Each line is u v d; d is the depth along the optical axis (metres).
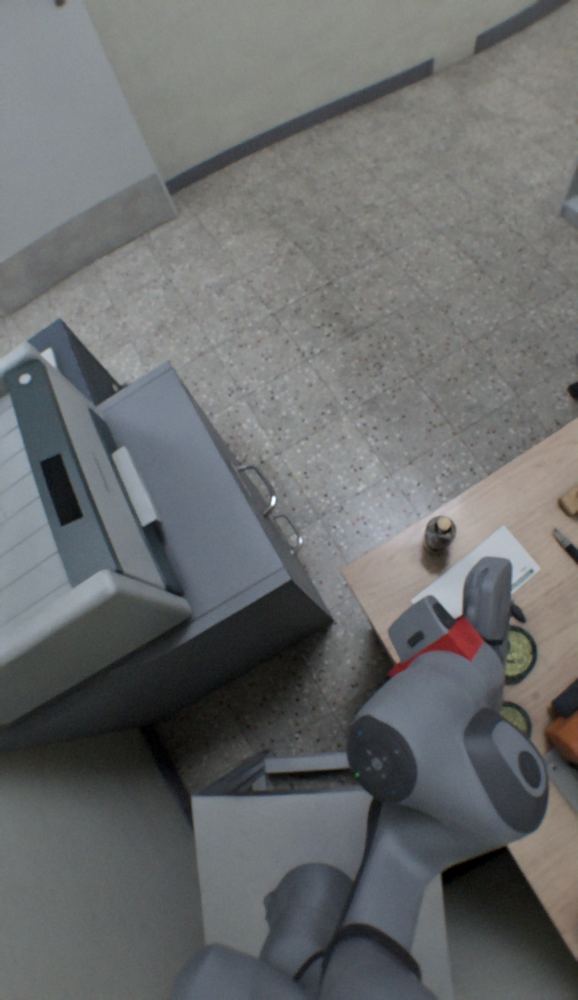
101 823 0.918
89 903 0.743
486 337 1.590
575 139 1.817
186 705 1.385
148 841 1.023
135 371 1.780
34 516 0.600
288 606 0.898
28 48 1.235
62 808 0.842
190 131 1.842
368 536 1.465
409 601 0.674
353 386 1.613
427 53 1.986
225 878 0.764
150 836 1.043
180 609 0.691
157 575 0.671
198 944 0.923
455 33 1.963
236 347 1.733
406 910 0.347
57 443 0.602
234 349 1.732
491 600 0.491
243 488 0.888
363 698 1.338
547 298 1.600
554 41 2.031
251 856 0.770
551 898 0.529
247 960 0.449
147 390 0.880
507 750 0.359
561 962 0.655
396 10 1.768
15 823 0.712
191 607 0.752
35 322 1.972
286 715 1.357
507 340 1.575
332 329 1.691
